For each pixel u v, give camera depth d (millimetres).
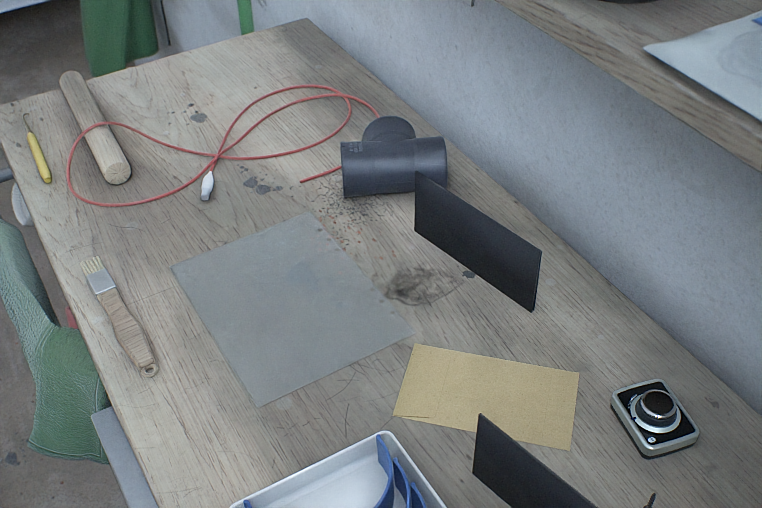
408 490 629
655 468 682
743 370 749
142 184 975
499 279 827
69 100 1073
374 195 951
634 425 693
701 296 764
